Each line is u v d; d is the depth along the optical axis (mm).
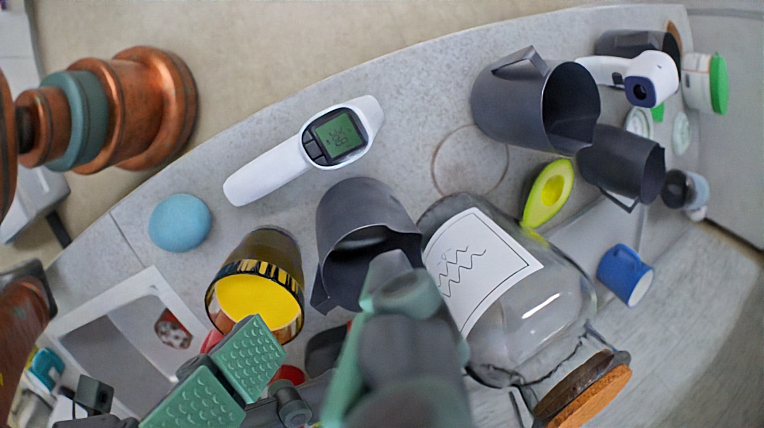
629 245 396
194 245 245
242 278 224
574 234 356
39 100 333
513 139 226
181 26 877
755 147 173
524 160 304
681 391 199
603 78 218
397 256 92
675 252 423
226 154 263
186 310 324
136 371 514
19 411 296
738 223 265
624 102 289
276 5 914
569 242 360
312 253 314
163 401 57
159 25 852
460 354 59
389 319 55
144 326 534
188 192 271
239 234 296
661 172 219
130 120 644
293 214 295
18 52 504
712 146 319
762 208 174
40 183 804
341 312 350
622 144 232
